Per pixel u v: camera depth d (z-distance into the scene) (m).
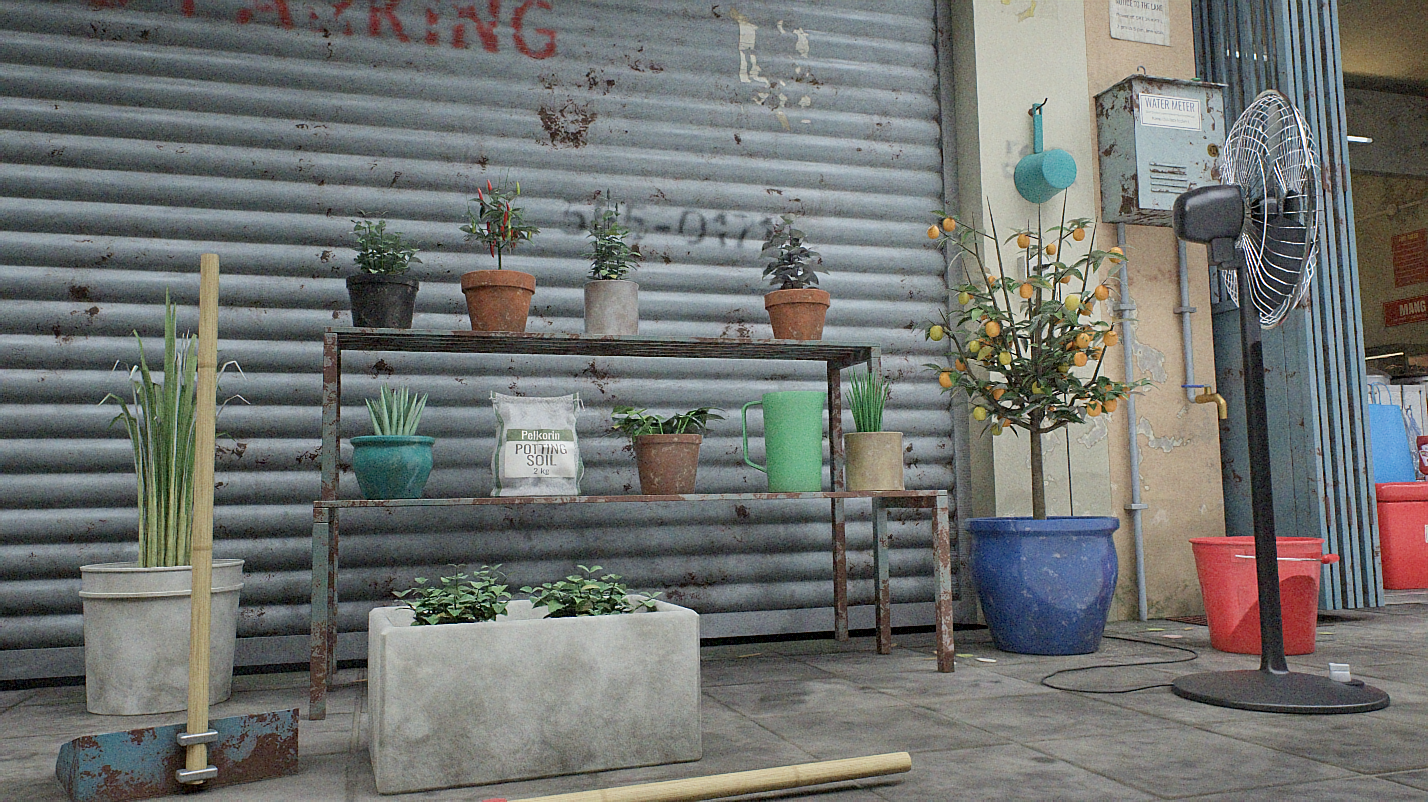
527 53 2.666
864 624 2.764
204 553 1.331
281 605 2.376
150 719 1.779
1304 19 2.888
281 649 2.347
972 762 1.395
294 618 2.369
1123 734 1.539
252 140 2.446
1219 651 2.287
